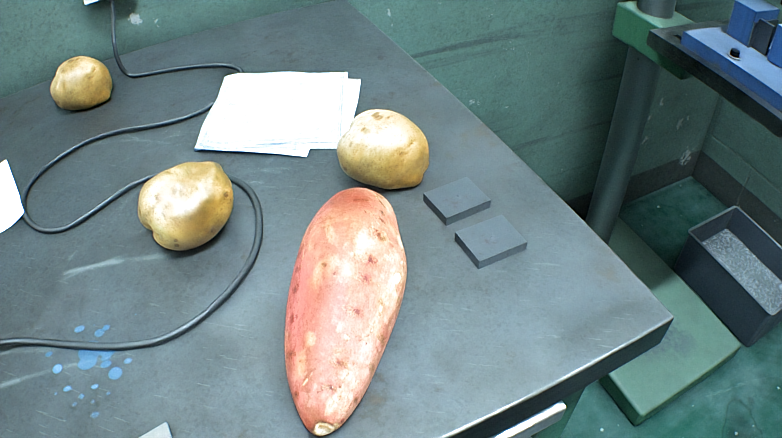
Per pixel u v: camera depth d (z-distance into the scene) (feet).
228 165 1.963
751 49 2.730
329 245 1.276
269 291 1.550
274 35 2.733
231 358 1.390
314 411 1.148
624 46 4.401
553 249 1.654
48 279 1.572
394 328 1.460
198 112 2.197
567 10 3.898
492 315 1.485
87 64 2.182
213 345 1.418
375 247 1.306
